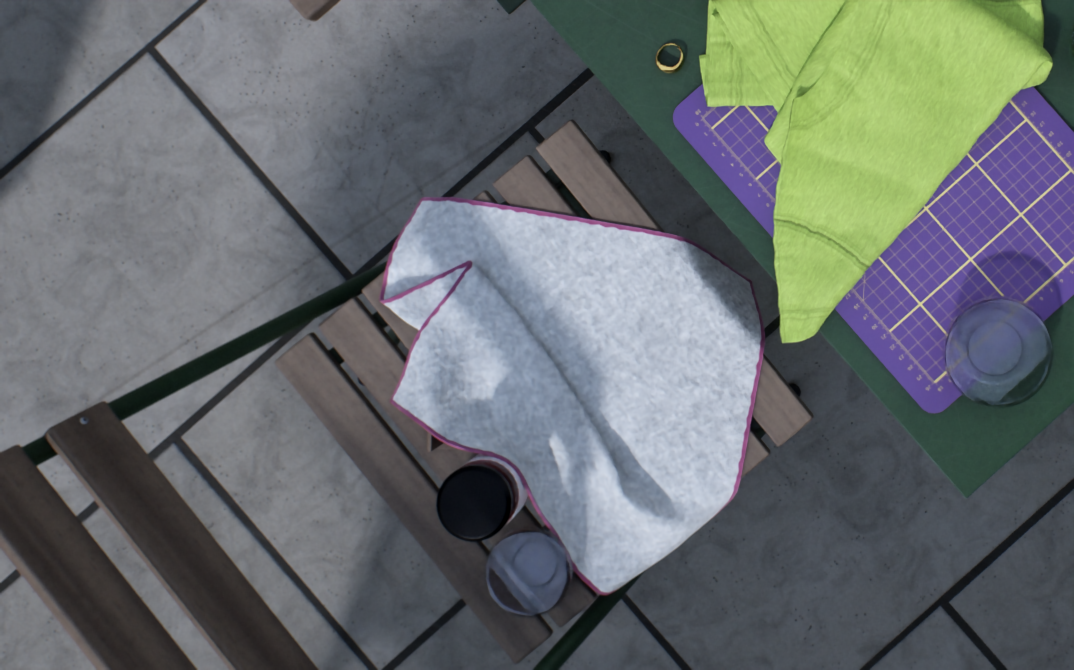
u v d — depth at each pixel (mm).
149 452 1647
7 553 869
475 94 1663
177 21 1666
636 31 952
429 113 1662
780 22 942
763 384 1187
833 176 939
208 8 1665
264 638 951
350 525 1643
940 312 942
